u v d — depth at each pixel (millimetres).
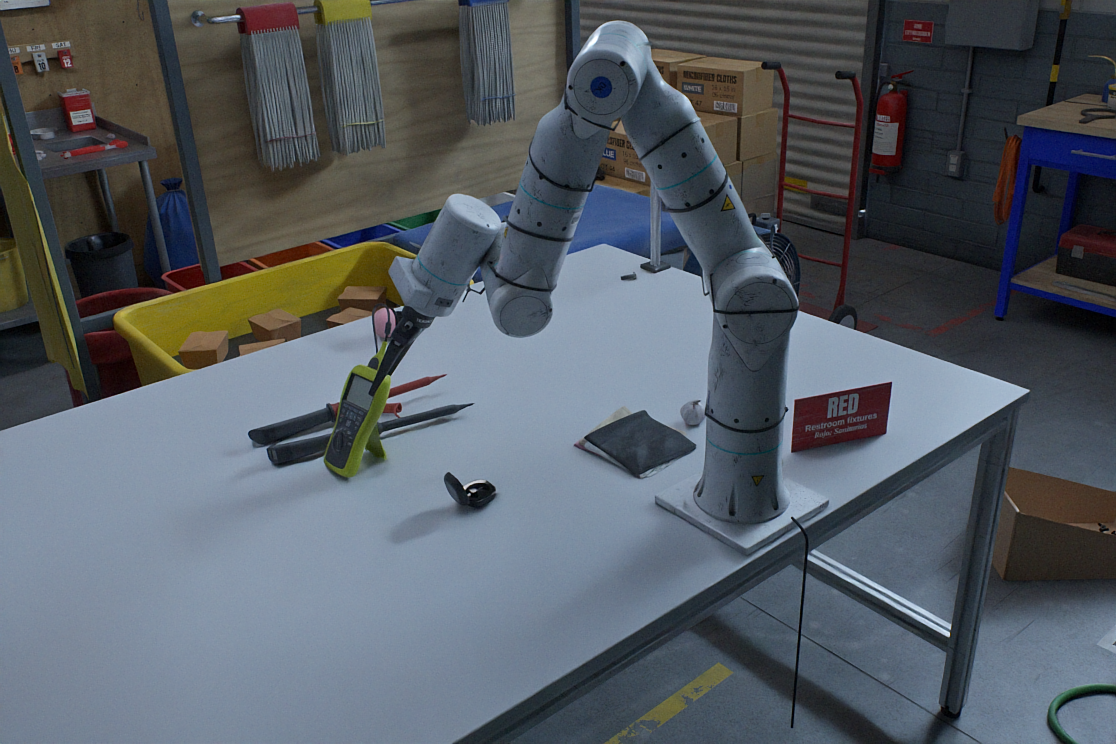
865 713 2413
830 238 5537
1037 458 3414
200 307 2995
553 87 3717
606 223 3425
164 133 5092
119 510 1759
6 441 2002
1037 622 2678
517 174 3734
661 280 2663
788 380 2110
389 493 1775
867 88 5148
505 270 1551
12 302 4310
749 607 2778
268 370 2253
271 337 2940
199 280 3647
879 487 1752
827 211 5603
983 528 2152
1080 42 4373
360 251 3295
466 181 3593
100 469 1889
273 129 2924
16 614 1512
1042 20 4466
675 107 1443
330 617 1478
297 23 2874
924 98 5010
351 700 1325
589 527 1658
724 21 5760
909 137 5138
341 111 3045
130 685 1366
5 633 1474
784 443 1878
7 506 1785
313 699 1329
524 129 3690
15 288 4303
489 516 1698
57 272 2749
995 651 2586
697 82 4346
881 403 1861
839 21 5184
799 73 5471
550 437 1932
